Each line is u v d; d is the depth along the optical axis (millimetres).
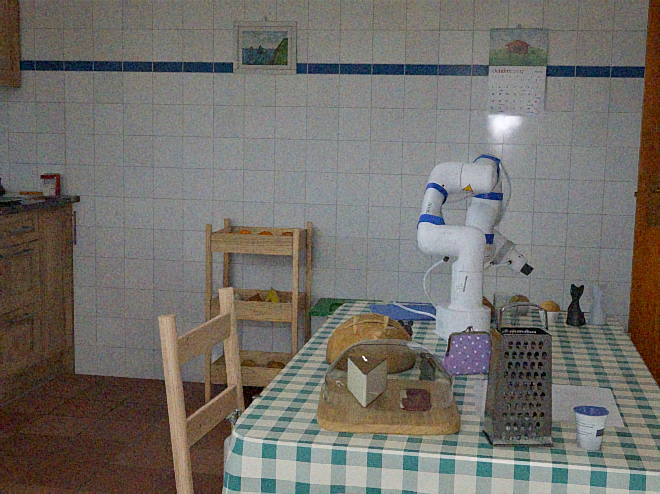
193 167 4539
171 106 4519
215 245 4224
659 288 4003
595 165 4205
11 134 4684
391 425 1654
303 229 4446
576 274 4281
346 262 4464
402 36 4284
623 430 1705
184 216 4578
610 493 1511
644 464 1535
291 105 4415
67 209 4623
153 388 4556
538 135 4233
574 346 2345
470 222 2569
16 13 4553
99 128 4598
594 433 1587
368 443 1608
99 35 4538
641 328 4038
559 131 4214
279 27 4368
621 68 4134
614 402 1872
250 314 4236
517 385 1670
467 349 2049
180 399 1889
